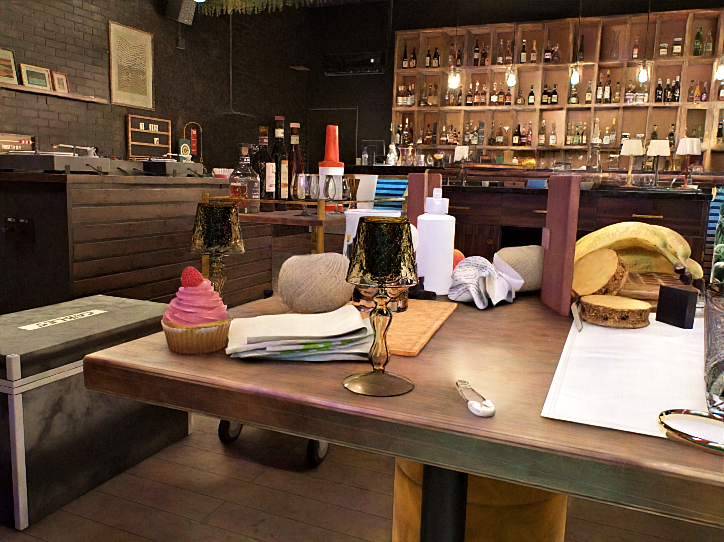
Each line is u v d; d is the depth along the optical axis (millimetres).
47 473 1605
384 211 970
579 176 765
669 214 2993
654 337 681
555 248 821
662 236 846
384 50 9197
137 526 1581
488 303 854
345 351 554
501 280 851
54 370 1597
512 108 8196
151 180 3354
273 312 756
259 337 556
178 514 1643
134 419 1889
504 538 1023
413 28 8981
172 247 3608
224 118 7830
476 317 763
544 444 399
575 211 771
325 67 9397
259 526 1598
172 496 1733
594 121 8119
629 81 7668
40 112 5360
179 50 6941
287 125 9302
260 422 486
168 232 3564
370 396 473
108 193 3102
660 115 7802
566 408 456
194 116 7279
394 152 6874
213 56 7514
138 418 1905
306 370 532
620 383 518
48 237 2954
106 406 1777
